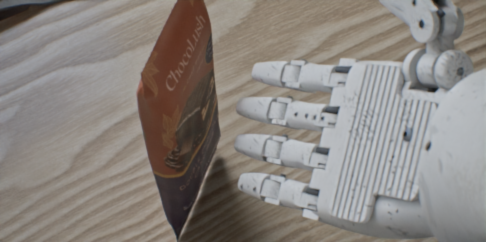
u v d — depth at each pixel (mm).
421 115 450
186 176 665
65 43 811
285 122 552
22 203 742
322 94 784
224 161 757
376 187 462
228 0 830
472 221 381
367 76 485
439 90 451
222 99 783
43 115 778
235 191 744
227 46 807
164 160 641
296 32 813
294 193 531
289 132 768
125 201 742
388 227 463
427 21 452
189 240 726
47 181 750
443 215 402
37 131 771
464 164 381
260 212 736
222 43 809
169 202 686
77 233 730
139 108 601
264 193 554
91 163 757
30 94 788
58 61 802
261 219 733
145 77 566
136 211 738
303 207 527
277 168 753
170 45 585
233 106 780
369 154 472
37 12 826
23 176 753
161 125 607
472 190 374
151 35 814
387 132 466
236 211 737
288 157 543
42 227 732
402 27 814
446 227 406
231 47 807
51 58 804
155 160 646
